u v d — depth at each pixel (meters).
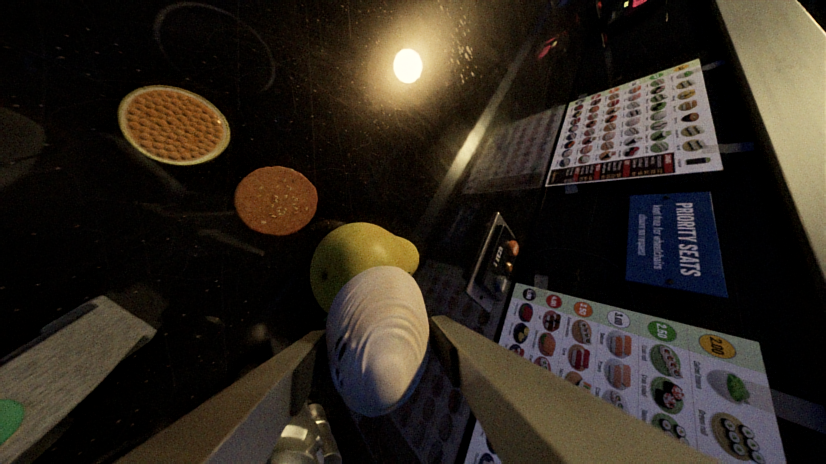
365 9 0.197
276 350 0.144
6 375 0.061
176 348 0.116
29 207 0.091
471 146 0.297
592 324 0.265
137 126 0.100
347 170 0.181
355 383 0.056
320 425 0.136
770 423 0.164
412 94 0.231
